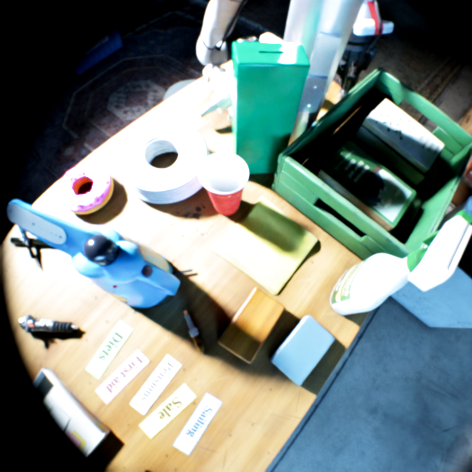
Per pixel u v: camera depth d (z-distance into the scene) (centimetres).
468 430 120.1
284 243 49.4
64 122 127.6
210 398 39.4
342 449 107.2
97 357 37.7
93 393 35.9
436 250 25.5
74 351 37.2
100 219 44.4
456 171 51.4
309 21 31.3
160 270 30.9
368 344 124.5
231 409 39.6
